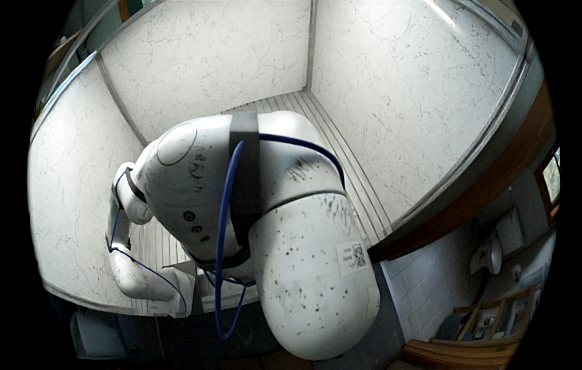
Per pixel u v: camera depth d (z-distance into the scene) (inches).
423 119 13.60
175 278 14.37
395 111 17.49
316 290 2.49
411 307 36.55
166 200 3.02
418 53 11.05
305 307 2.40
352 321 2.29
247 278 7.85
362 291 2.60
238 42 26.28
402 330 32.95
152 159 3.02
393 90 16.64
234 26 23.40
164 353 25.31
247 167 3.35
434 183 13.93
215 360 29.04
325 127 33.90
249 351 32.27
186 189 3.14
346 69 24.41
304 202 3.27
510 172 6.24
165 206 3.05
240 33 25.00
